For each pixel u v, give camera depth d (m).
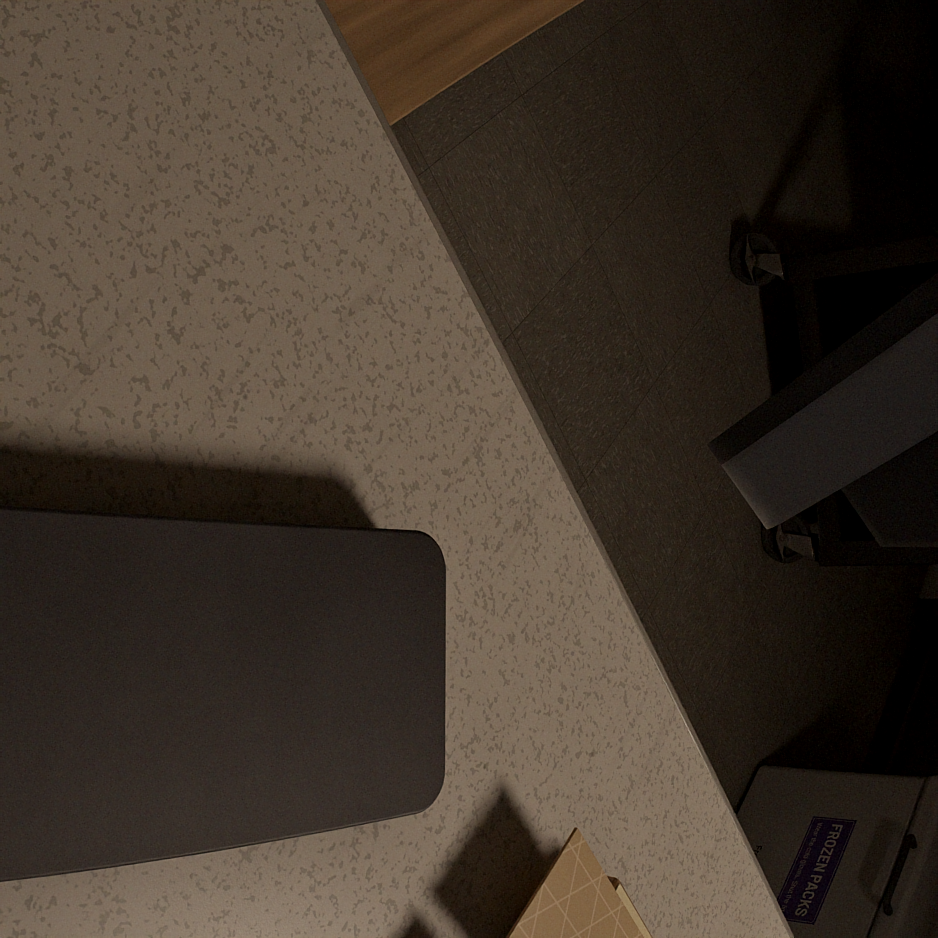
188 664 0.250
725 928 0.478
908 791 2.128
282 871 0.293
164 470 0.273
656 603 2.111
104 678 0.233
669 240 2.221
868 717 2.926
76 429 0.254
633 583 2.054
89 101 0.258
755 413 0.064
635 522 2.068
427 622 0.311
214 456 0.285
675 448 2.191
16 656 0.217
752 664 2.403
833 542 2.323
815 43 2.934
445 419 0.353
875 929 1.896
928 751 2.960
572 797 0.394
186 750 0.248
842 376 0.058
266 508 0.297
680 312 2.236
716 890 0.472
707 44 2.420
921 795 2.108
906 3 3.698
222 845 0.253
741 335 2.436
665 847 0.441
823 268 2.255
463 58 0.645
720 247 2.387
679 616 2.174
